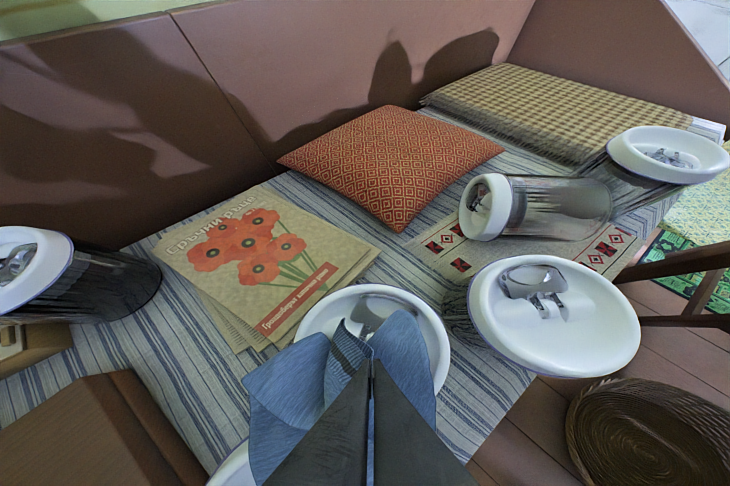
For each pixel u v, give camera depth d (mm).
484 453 558
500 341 181
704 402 533
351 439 82
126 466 206
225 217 388
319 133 521
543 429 581
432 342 190
